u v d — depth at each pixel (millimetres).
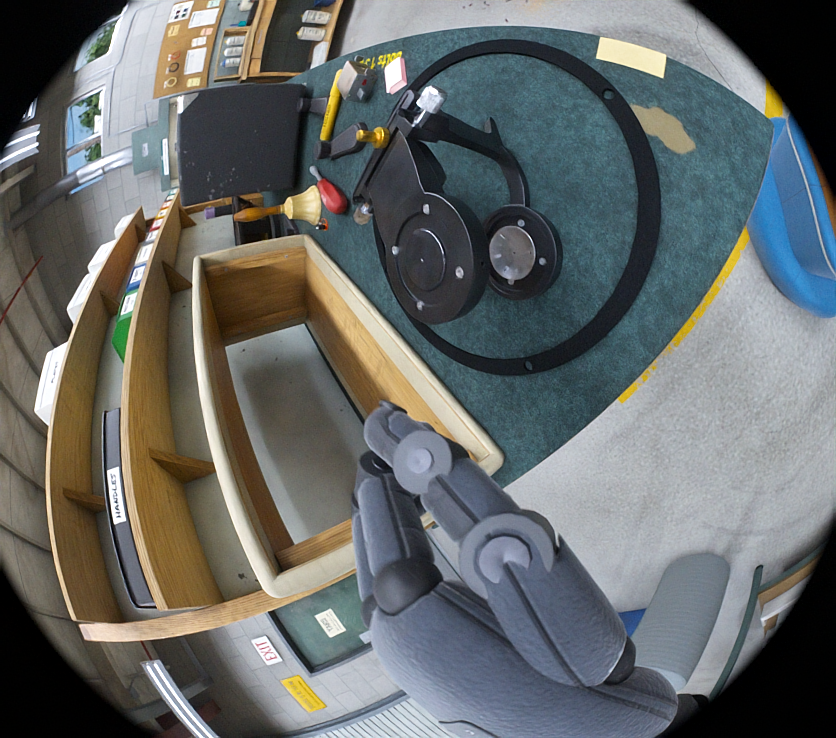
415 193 125
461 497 63
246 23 752
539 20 423
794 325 223
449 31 127
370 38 1121
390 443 82
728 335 476
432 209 120
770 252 220
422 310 152
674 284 105
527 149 147
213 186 384
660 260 108
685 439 666
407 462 76
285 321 617
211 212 806
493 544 52
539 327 195
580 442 1097
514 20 492
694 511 615
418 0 675
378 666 1628
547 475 1306
